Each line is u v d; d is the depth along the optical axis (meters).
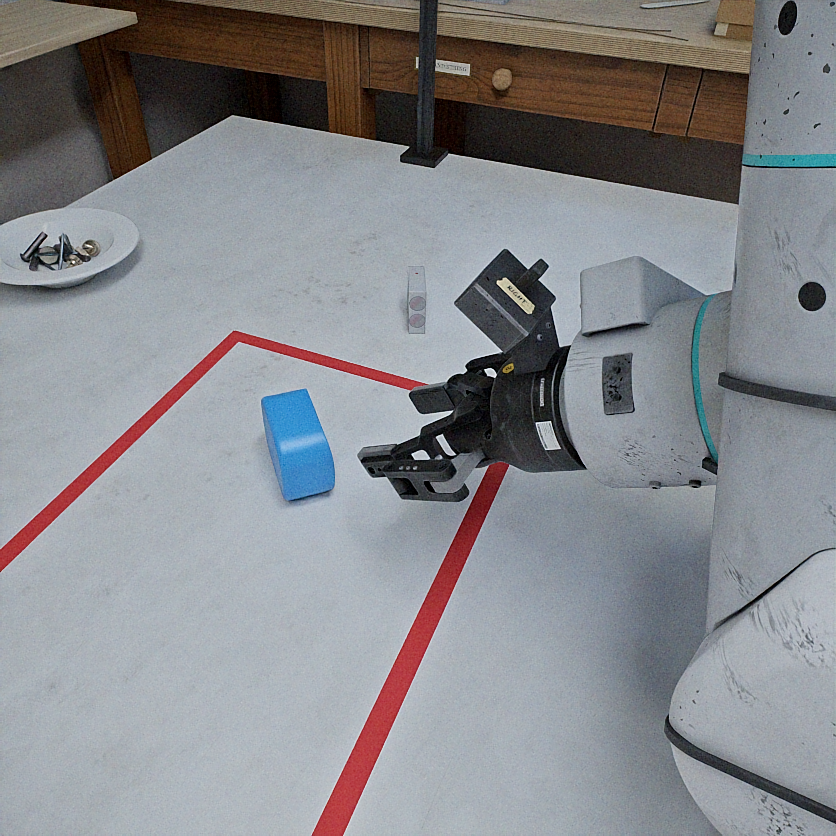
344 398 0.691
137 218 0.968
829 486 0.203
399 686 0.470
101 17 1.256
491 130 1.922
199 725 0.448
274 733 0.445
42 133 1.490
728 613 0.248
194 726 0.447
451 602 0.520
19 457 0.621
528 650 0.492
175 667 0.477
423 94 1.078
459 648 0.492
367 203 1.018
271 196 1.029
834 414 0.196
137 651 0.485
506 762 0.435
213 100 1.972
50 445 0.633
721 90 1.072
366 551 0.553
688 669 0.250
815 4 0.176
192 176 1.076
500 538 0.565
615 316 0.364
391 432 0.656
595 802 0.419
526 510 0.588
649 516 0.586
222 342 0.756
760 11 0.199
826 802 0.221
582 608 0.518
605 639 0.500
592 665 0.485
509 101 1.200
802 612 0.213
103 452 0.628
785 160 0.193
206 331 0.771
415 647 0.492
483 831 0.406
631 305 0.358
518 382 0.416
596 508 0.592
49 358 0.729
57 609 0.508
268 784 0.422
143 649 0.486
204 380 0.707
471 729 0.450
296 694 0.464
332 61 1.270
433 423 0.469
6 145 1.420
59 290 0.827
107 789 0.418
